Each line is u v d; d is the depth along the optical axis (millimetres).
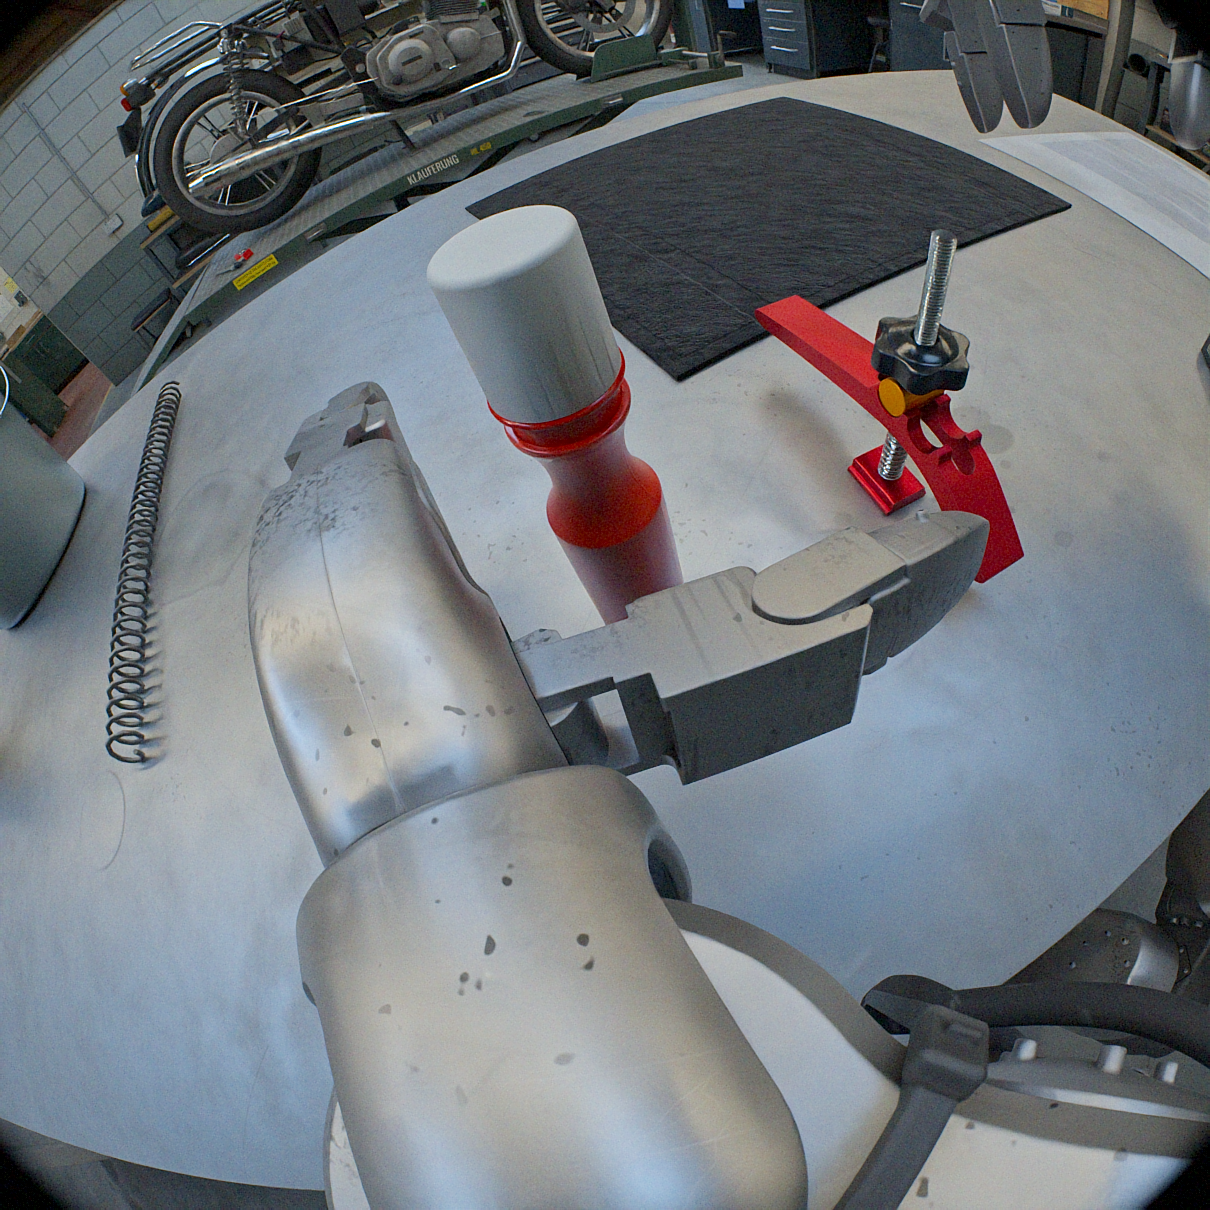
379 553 74
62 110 1437
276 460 334
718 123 449
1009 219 282
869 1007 62
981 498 158
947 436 167
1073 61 1274
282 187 1439
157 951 192
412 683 65
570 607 225
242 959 183
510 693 68
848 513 213
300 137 1224
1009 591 181
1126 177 302
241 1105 148
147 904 205
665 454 250
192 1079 156
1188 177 294
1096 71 1291
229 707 247
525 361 86
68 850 234
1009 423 213
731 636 81
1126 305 228
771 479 230
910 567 84
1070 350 223
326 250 2882
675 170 397
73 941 203
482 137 1391
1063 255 260
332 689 64
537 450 108
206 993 178
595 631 89
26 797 267
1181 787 126
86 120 1607
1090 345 221
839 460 226
